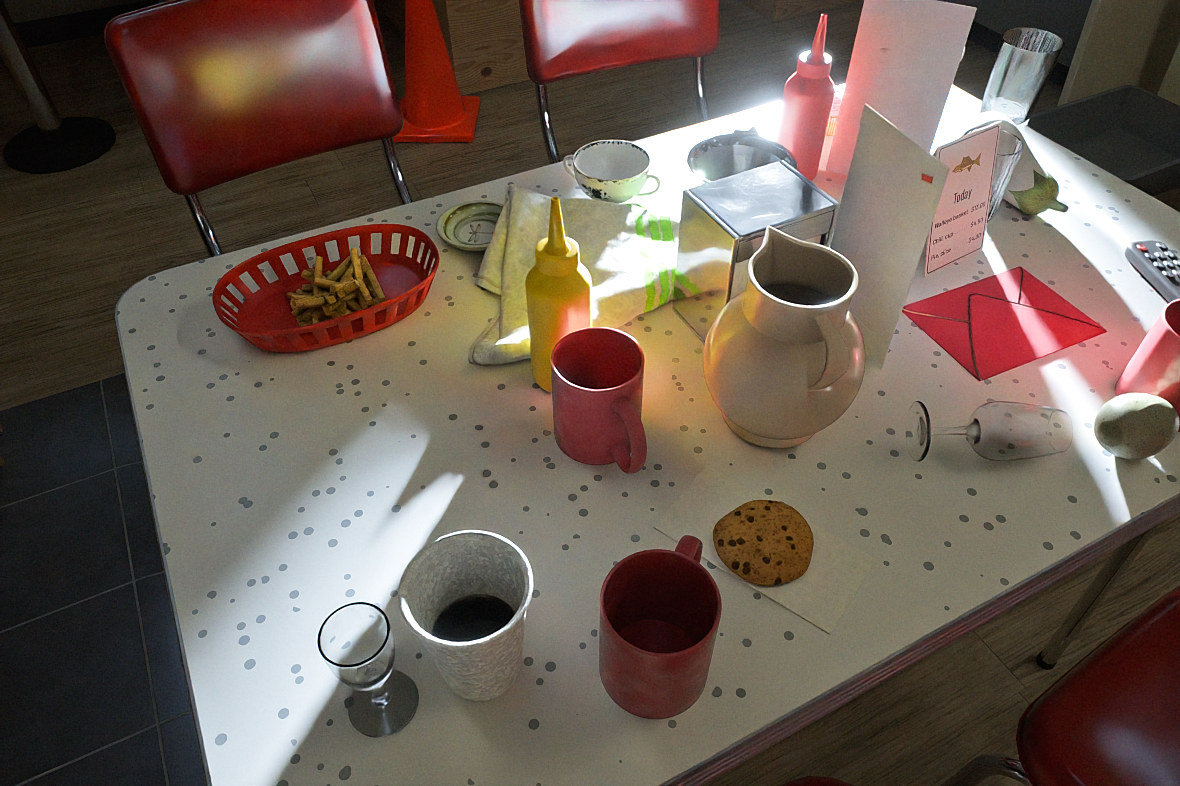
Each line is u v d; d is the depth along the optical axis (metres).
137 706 1.366
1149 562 1.559
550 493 0.735
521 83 2.901
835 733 1.339
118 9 3.160
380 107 1.415
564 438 0.748
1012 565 0.683
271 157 1.367
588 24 1.559
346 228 0.935
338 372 0.840
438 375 0.837
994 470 0.752
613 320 0.866
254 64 1.291
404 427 0.789
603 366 0.772
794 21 3.258
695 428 0.787
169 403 0.811
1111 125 2.667
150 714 1.357
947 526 0.710
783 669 0.622
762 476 0.748
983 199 0.939
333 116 1.384
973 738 1.333
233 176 1.353
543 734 0.588
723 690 0.610
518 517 0.717
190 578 0.676
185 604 0.660
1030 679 1.401
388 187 2.447
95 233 2.291
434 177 2.484
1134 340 0.871
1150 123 2.581
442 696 0.608
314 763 0.575
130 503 1.650
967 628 0.678
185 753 1.316
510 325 0.864
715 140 0.980
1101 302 0.914
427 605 0.581
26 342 1.985
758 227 0.754
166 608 1.495
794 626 0.646
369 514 0.720
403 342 0.871
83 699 1.374
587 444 0.736
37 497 1.661
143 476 1.704
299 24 1.298
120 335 0.881
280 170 2.513
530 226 0.959
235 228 2.306
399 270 0.953
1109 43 2.562
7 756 1.311
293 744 0.584
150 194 2.424
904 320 0.894
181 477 0.748
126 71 1.213
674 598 0.617
